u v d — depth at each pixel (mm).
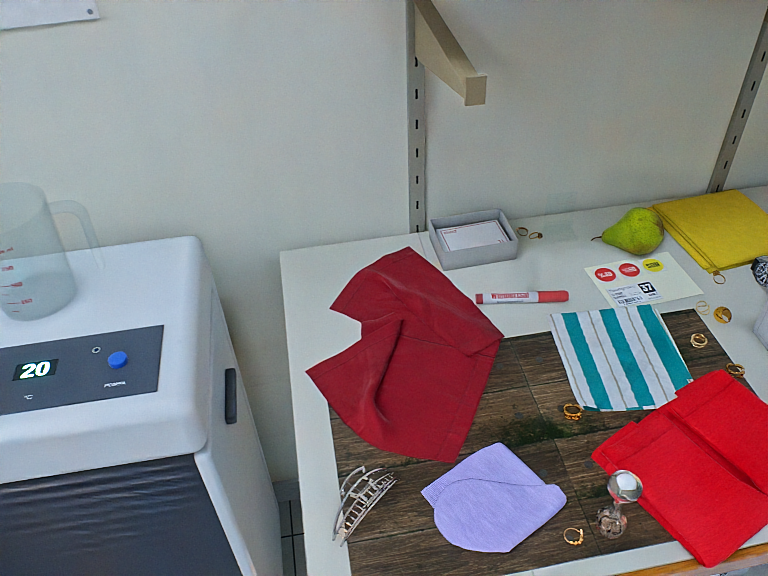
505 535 732
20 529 870
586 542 732
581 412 851
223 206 1067
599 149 1121
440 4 912
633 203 1197
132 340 832
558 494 755
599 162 1140
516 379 905
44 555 918
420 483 794
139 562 980
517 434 840
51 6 822
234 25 883
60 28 847
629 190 1193
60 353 819
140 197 1030
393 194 1110
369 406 854
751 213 1151
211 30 882
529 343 953
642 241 1045
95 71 891
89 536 911
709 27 1005
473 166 1100
